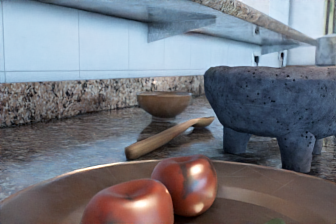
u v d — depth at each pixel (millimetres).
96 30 888
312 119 373
